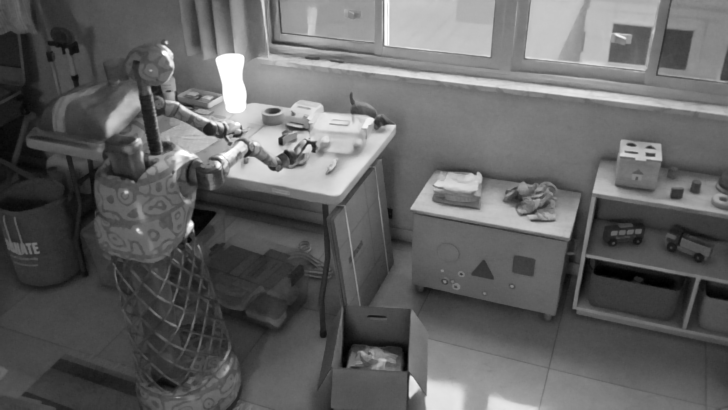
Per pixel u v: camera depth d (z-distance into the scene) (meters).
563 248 2.970
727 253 3.020
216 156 2.362
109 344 3.130
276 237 3.824
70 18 3.884
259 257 3.218
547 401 2.795
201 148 3.038
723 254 3.014
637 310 3.109
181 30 3.651
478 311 3.266
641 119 3.004
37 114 4.345
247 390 2.878
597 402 2.784
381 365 2.757
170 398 2.626
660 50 2.917
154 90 3.538
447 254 3.200
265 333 3.168
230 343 2.822
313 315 3.265
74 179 3.367
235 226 3.926
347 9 3.381
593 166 3.184
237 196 4.063
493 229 3.051
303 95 3.567
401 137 3.474
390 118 3.446
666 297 3.022
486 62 3.216
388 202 3.691
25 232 3.300
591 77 3.106
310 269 3.498
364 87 3.416
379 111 3.449
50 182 3.525
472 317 3.231
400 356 2.896
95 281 3.525
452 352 3.040
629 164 2.868
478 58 3.220
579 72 3.114
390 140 3.174
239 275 3.113
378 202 3.322
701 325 3.037
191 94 3.486
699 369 2.919
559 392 2.834
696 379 2.872
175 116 2.586
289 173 2.853
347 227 3.002
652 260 2.991
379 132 3.160
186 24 3.428
